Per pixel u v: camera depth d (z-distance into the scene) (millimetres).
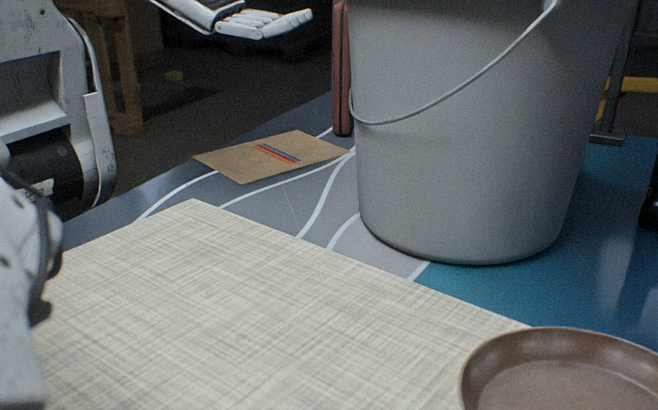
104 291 596
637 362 483
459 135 565
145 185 822
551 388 474
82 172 812
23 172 744
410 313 568
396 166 613
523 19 506
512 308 580
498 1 500
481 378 474
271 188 816
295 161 897
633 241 696
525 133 561
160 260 648
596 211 763
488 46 519
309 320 558
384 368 501
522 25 509
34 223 348
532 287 612
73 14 3122
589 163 902
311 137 988
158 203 774
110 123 3292
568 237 703
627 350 488
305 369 500
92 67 782
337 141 976
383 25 557
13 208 337
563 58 531
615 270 641
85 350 518
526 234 626
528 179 589
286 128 1030
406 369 500
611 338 494
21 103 743
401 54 555
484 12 506
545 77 536
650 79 1679
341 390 478
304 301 584
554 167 595
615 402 461
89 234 701
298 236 701
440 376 493
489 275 631
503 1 499
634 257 665
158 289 600
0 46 672
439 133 570
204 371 497
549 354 502
